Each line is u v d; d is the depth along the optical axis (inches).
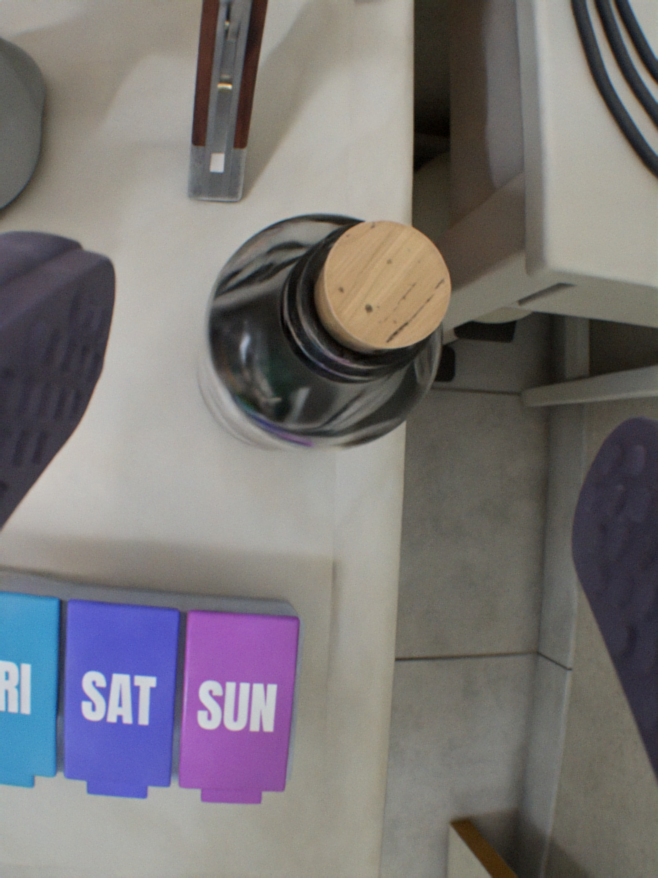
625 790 32.25
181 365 7.03
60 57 6.78
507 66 11.59
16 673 5.73
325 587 7.29
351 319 3.29
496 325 31.46
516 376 42.48
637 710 2.02
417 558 41.18
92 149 6.86
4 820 6.59
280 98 7.24
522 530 42.48
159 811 6.92
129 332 6.93
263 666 6.15
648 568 2.22
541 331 42.85
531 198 9.13
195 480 7.05
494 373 42.20
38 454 2.12
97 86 6.86
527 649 42.53
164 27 7.00
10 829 6.60
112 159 6.90
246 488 7.15
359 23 7.41
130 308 6.94
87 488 6.84
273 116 7.23
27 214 6.73
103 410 6.88
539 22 8.79
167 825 6.93
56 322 2.00
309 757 7.24
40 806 6.67
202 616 6.06
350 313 3.28
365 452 7.32
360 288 3.29
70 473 6.81
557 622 40.46
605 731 34.81
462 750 41.68
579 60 8.85
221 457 7.10
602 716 35.29
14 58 5.85
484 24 12.54
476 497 41.91
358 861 7.27
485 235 11.84
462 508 41.74
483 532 41.98
